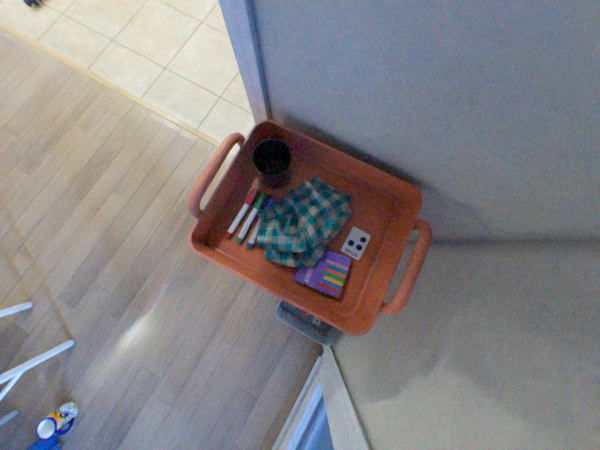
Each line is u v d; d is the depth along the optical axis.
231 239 0.466
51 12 1.386
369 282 0.446
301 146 0.466
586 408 0.248
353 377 0.696
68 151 1.222
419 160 0.366
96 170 1.204
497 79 0.203
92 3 1.403
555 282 0.338
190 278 1.108
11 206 1.163
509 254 0.432
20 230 1.141
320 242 0.432
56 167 1.204
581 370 0.267
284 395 1.020
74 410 0.986
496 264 0.447
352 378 0.698
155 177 1.201
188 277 1.109
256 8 0.266
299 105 0.401
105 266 1.115
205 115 1.271
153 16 1.390
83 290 1.092
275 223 0.457
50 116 1.258
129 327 1.064
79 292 1.090
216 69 1.327
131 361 1.038
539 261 0.375
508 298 0.390
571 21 0.150
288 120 0.472
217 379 1.028
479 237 0.503
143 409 1.003
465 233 0.522
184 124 1.255
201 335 1.061
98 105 1.274
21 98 1.276
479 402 0.347
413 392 0.466
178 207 1.173
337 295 0.434
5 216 1.153
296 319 1.080
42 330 1.057
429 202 0.477
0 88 1.286
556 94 0.190
